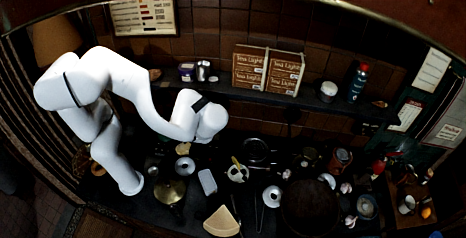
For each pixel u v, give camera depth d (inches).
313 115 32.75
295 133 36.82
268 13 22.34
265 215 27.28
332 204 26.16
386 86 25.13
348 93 24.67
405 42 19.24
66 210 53.47
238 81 26.06
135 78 15.36
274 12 22.14
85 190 27.81
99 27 26.73
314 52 24.67
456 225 38.81
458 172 27.45
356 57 23.60
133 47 29.11
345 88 27.52
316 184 28.56
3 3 5.34
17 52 25.95
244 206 28.35
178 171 31.13
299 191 28.82
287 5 21.02
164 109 36.99
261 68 23.95
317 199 28.04
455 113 20.45
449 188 29.60
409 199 30.49
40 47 19.94
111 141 22.10
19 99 30.07
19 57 26.82
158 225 25.42
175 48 28.29
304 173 32.31
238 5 22.20
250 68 24.30
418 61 20.20
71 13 25.59
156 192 26.31
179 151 34.76
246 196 29.56
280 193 28.58
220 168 33.17
